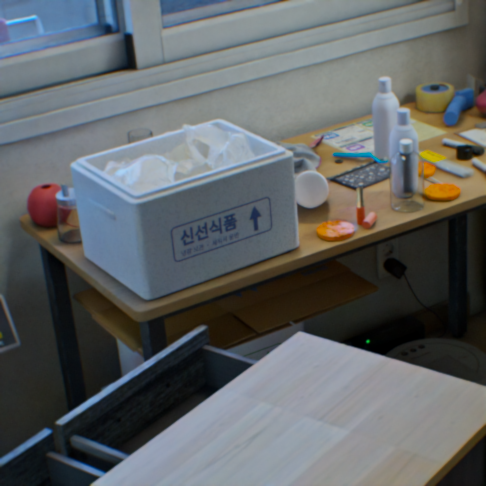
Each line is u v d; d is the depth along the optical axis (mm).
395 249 3591
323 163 3055
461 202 2809
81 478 1901
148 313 2444
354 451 1803
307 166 2970
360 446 1813
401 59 3357
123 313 2904
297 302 2891
